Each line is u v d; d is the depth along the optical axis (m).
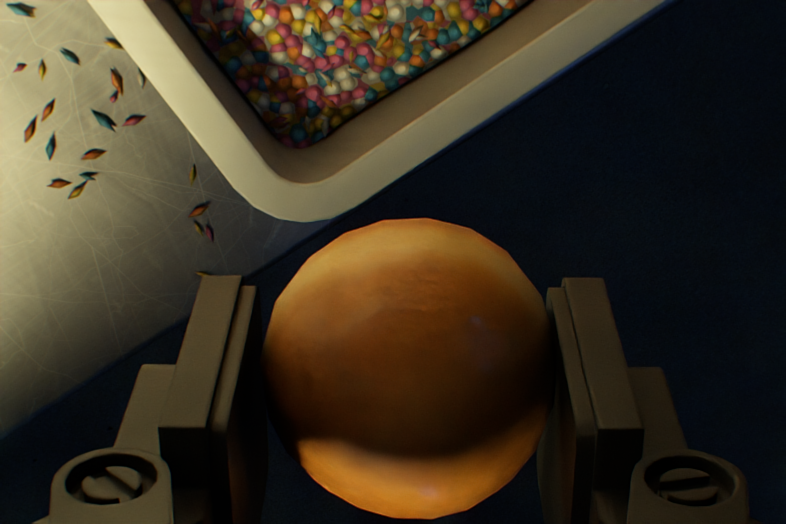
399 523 1.523
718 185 1.392
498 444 0.164
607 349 0.163
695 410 1.515
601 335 0.166
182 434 0.147
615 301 1.436
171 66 0.316
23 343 0.387
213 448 0.150
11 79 0.352
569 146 1.348
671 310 1.451
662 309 1.449
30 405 0.396
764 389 1.516
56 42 0.350
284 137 0.350
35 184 0.366
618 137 1.352
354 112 0.351
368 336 0.159
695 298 1.449
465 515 1.532
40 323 0.385
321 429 0.163
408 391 0.158
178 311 0.389
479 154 1.337
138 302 0.386
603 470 0.150
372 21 0.337
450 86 0.334
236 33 0.334
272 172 0.331
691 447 1.537
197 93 0.319
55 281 0.380
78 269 0.379
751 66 1.339
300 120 0.347
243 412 0.164
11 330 0.384
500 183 1.355
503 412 0.163
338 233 1.353
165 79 0.317
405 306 0.159
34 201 0.368
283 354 0.165
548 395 0.170
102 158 0.366
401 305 0.159
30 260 0.376
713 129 1.363
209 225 0.379
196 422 0.147
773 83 1.350
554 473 0.172
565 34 0.326
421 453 0.162
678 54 1.322
